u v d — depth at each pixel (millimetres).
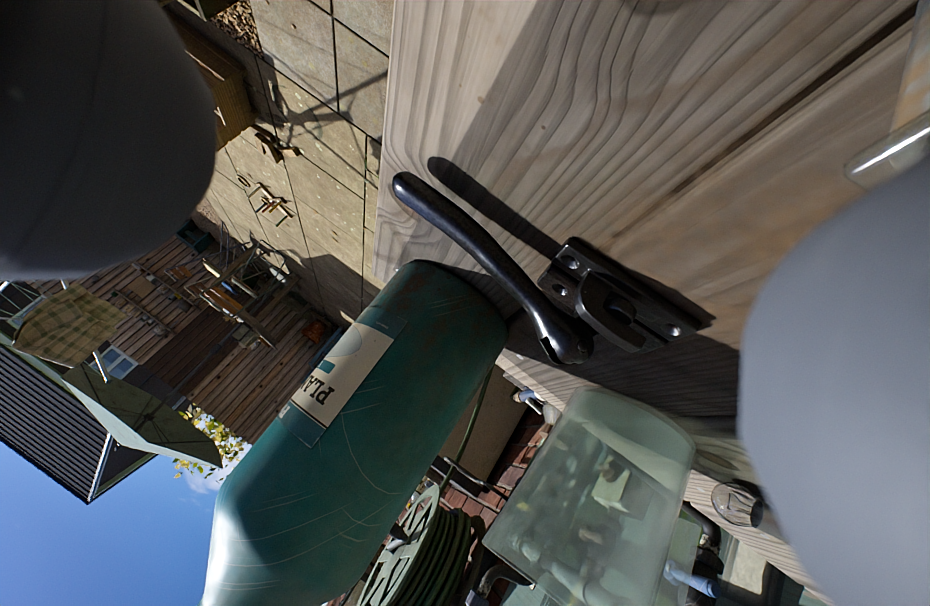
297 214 3107
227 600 189
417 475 225
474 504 1472
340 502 195
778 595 447
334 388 218
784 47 84
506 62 122
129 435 3813
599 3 96
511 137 143
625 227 145
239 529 187
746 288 136
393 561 1035
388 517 213
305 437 205
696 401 208
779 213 110
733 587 492
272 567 183
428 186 177
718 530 490
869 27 76
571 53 109
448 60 133
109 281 5677
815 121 91
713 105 99
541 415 1451
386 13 1221
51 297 1899
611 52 103
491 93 134
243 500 193
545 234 174
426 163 183
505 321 288
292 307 6078
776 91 90
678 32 92
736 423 203
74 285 1950
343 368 224
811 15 79
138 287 5696
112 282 5674
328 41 1456
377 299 258
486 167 163
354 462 202
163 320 5648
